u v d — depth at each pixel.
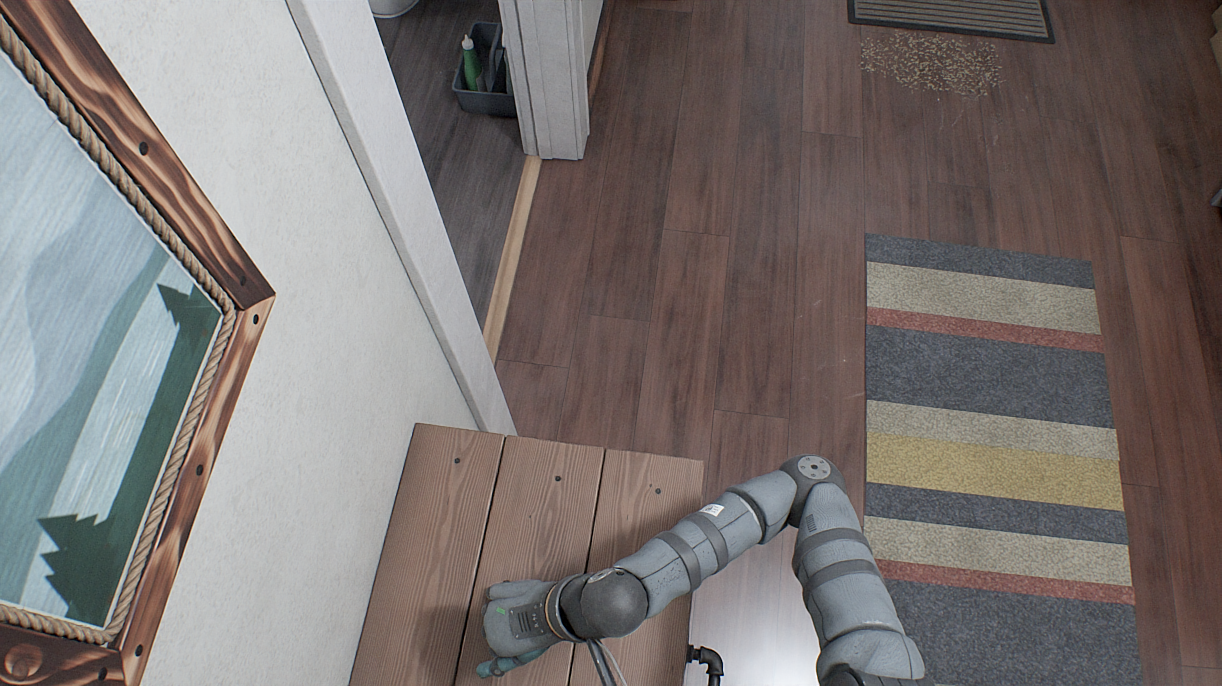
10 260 0.391
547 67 2.063
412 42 2.630
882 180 2.336
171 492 0.548
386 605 1.023
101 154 0.440
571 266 2.217
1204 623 1.746
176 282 0.540
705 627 1.780
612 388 2.049
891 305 2.141
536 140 2.330
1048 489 1.902
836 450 1.963
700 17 2.658
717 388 2.044
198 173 0.563
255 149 0.636
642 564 0.746
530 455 1.113
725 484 1.930
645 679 0.978
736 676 1.731
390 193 0.891
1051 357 2.063
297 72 0.685
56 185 0.417
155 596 0.534
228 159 0.599
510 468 1.105
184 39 0.523
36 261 0.409
